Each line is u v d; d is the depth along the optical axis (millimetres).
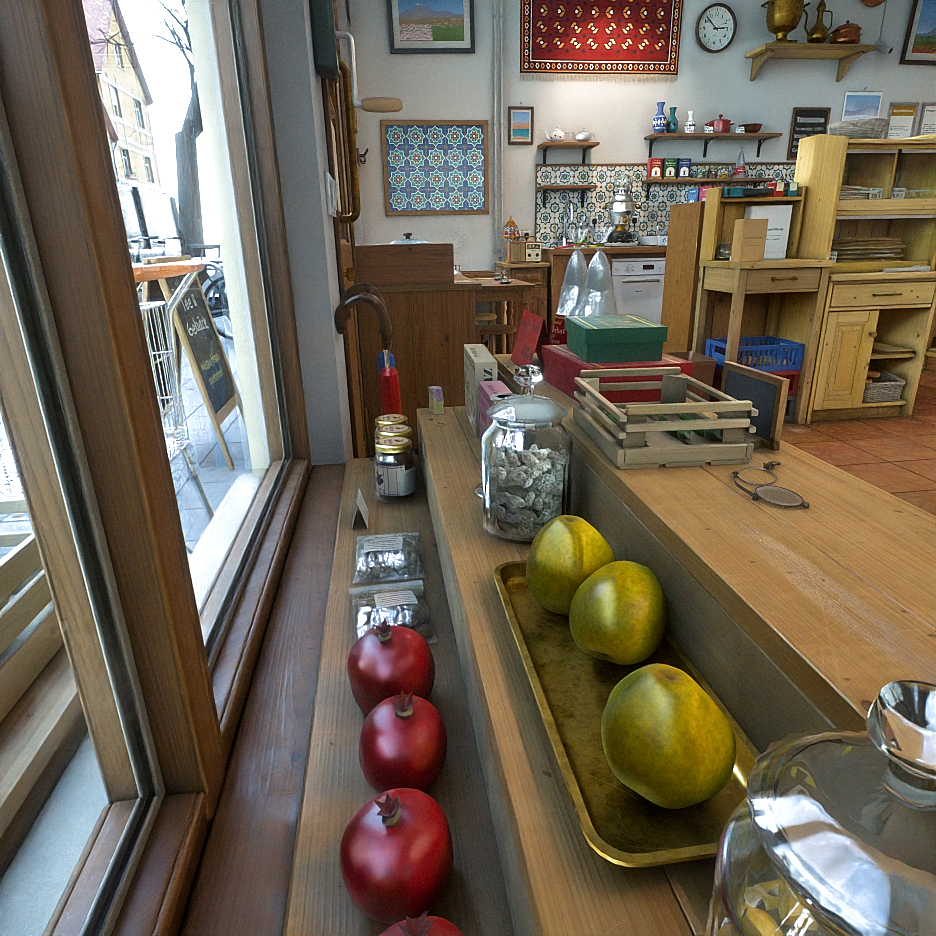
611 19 4796
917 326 3463
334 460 1418
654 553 586
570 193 5173
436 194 5038
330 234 1430
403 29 4630
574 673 538
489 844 507
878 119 3104
